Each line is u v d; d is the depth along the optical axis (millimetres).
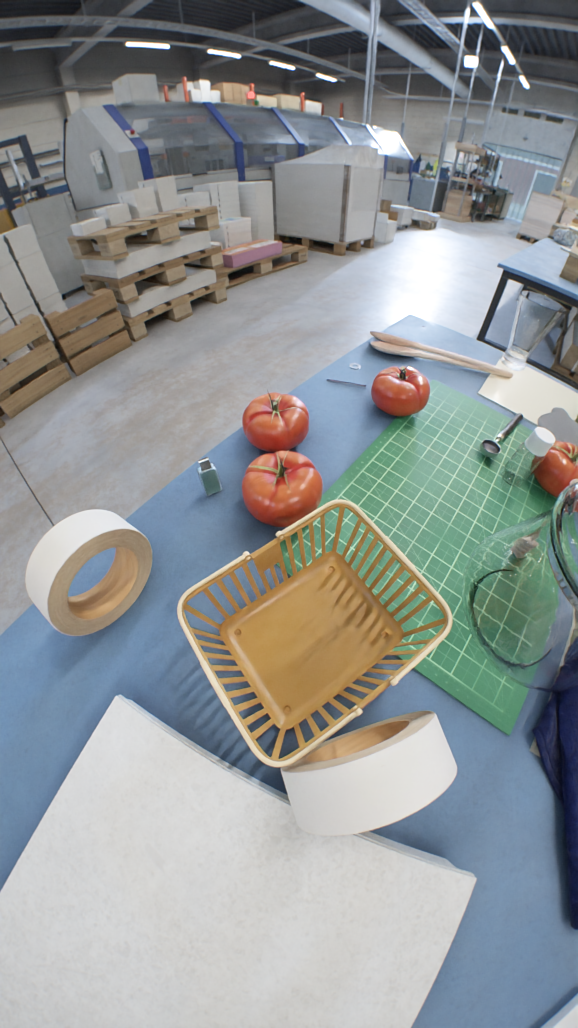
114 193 1833
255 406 380
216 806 184
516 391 501
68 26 2588
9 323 1306
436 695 253
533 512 354
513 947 129
